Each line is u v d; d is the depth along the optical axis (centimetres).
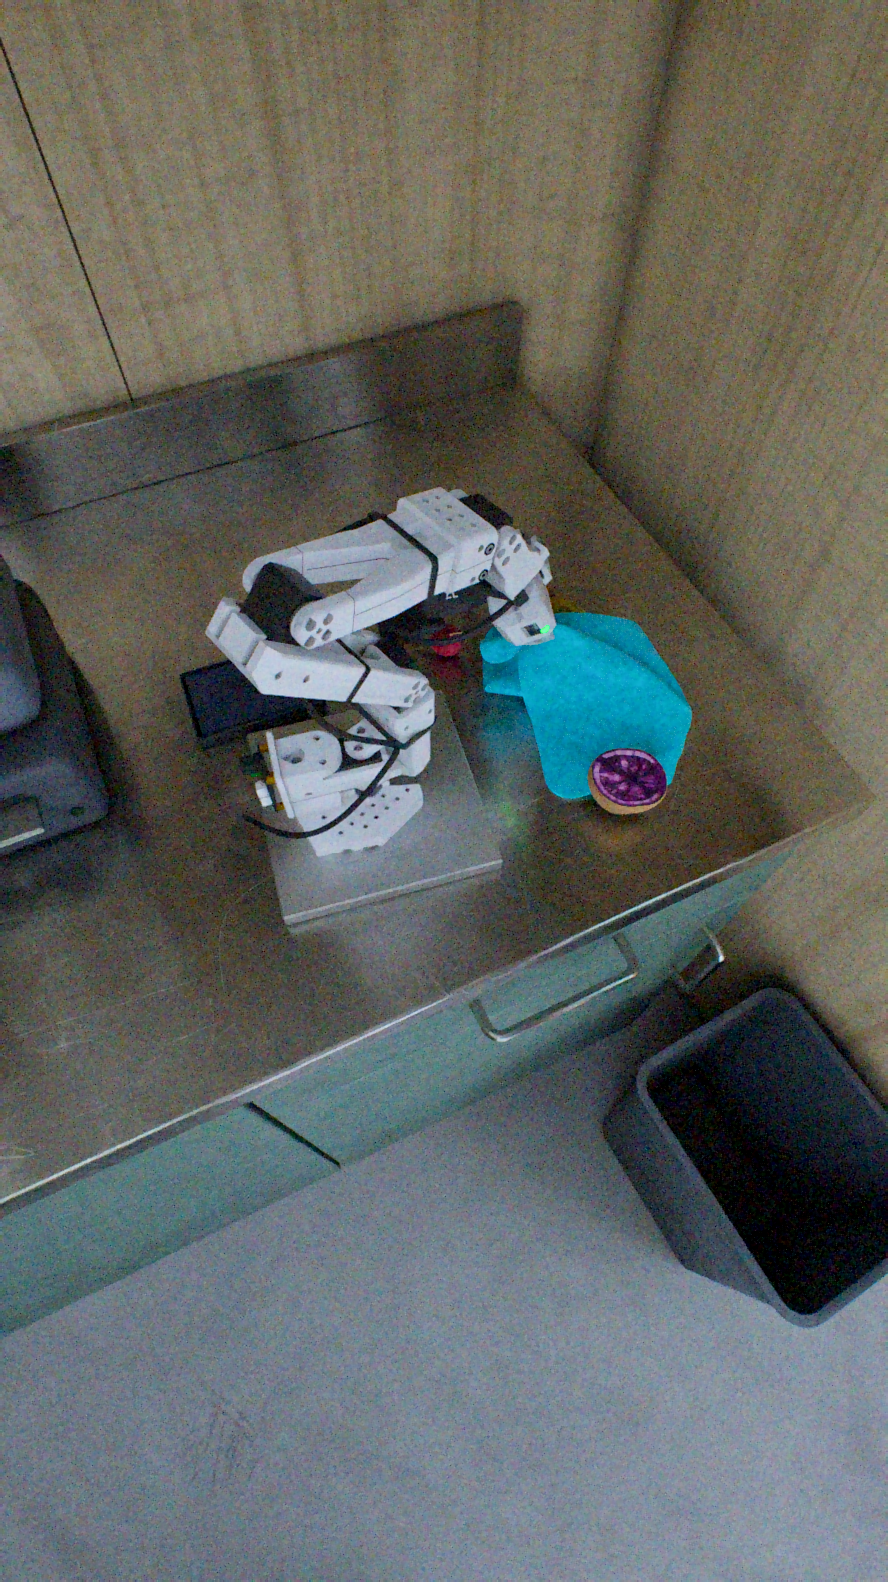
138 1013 51.9
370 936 54.5
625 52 67.6
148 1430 111.0
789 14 58.0
